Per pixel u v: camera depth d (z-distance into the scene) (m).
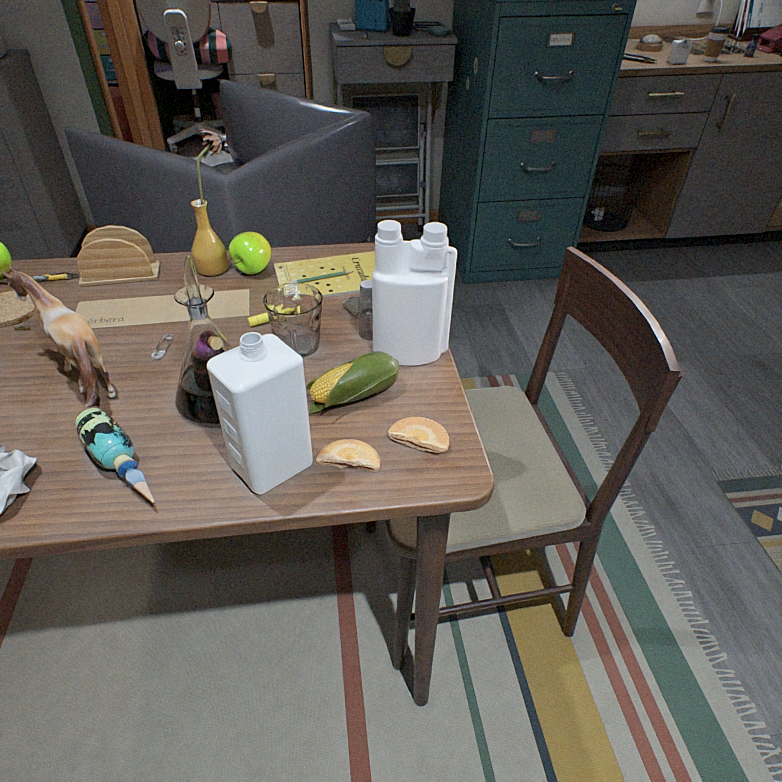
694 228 2.713
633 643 1.399
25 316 1.044
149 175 1.738
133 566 1.536
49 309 0.858
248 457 0.718
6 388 0.915
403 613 1.196
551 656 1.373
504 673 1.343
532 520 1.089
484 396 1.339
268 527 0.746
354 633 1.408
